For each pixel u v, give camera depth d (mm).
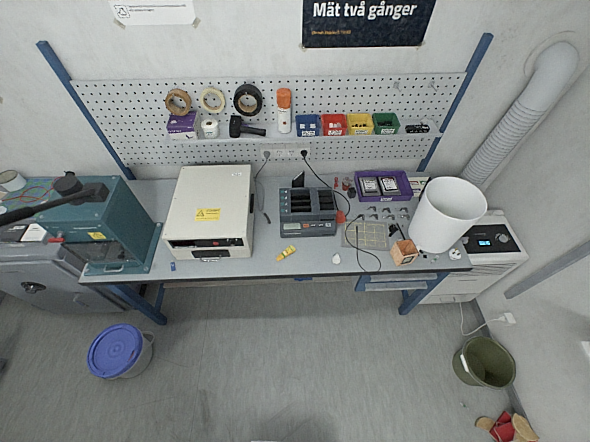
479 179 1645
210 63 1197
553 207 1459
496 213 1735
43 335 2012
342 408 1756
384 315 2094
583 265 1320
